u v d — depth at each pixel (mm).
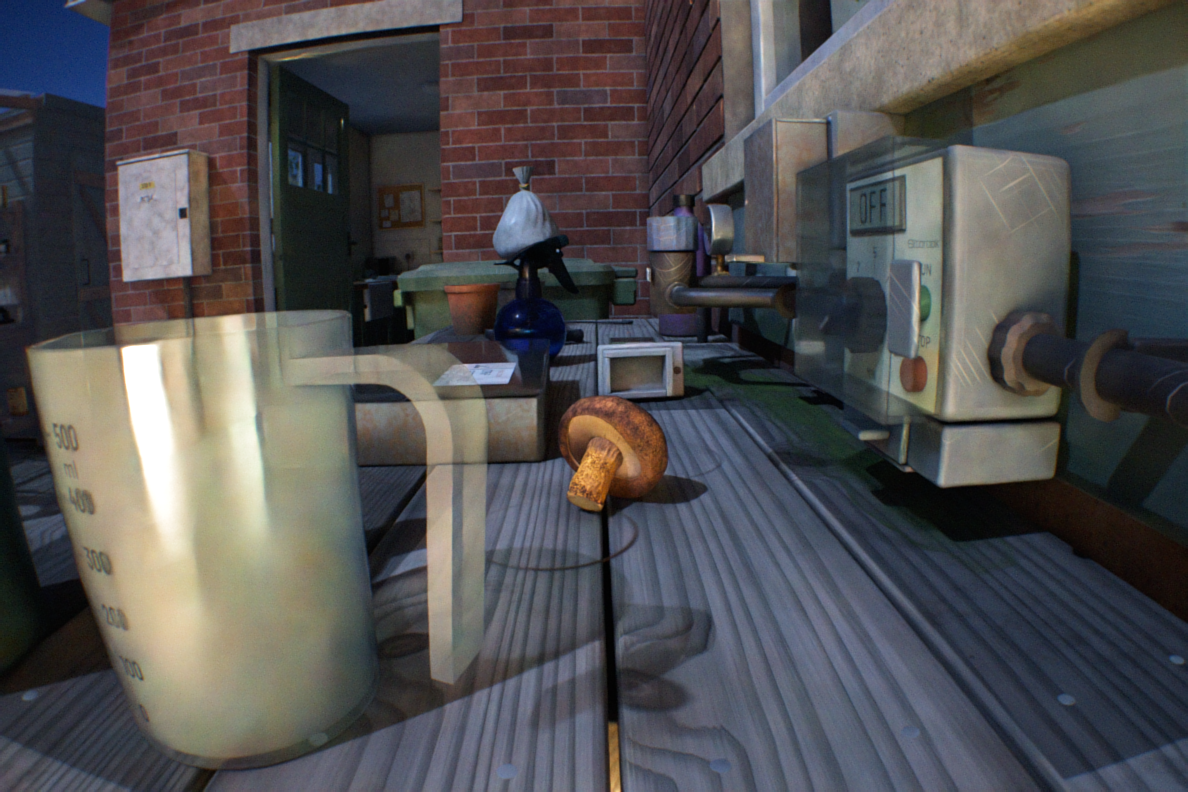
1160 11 170
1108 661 166
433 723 166
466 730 164
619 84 2580
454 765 150
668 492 350
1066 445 259
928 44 323
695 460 406
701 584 247
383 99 4683
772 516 311
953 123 341
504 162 2639
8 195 3282
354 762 148
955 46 295
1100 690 154
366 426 395
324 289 3473
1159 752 122
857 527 292
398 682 184
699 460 406
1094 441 239
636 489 330
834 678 181
